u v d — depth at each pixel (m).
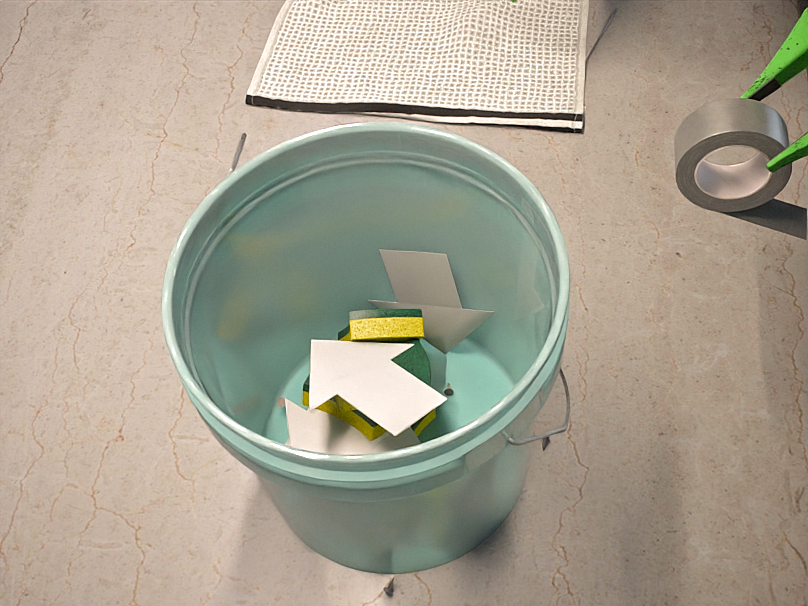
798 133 1.203
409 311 0.991
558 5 1.344
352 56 1.323
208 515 0.999
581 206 1.169
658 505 0.971
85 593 0.966
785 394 1.023
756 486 0.974
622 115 1.238
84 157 1.266
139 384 1.085
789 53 0.873
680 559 0.942
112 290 1.154
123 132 1.284
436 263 0.972
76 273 1.170
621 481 0.987
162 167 1.248
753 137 0.863
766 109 0.880
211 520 0.996
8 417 1.075
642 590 0.929
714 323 1.073
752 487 0.974
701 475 0.984
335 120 1.268
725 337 1.063
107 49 1.368
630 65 1.282
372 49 1.327
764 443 0.997
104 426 1.061
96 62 1.356
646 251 1.129
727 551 0.942
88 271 1.170
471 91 1.270
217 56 1.345
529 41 1.313
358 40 1.338
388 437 0.967
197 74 1.330
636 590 0.929
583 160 1.205
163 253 1.176
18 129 1.300
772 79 0.880
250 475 1.019
